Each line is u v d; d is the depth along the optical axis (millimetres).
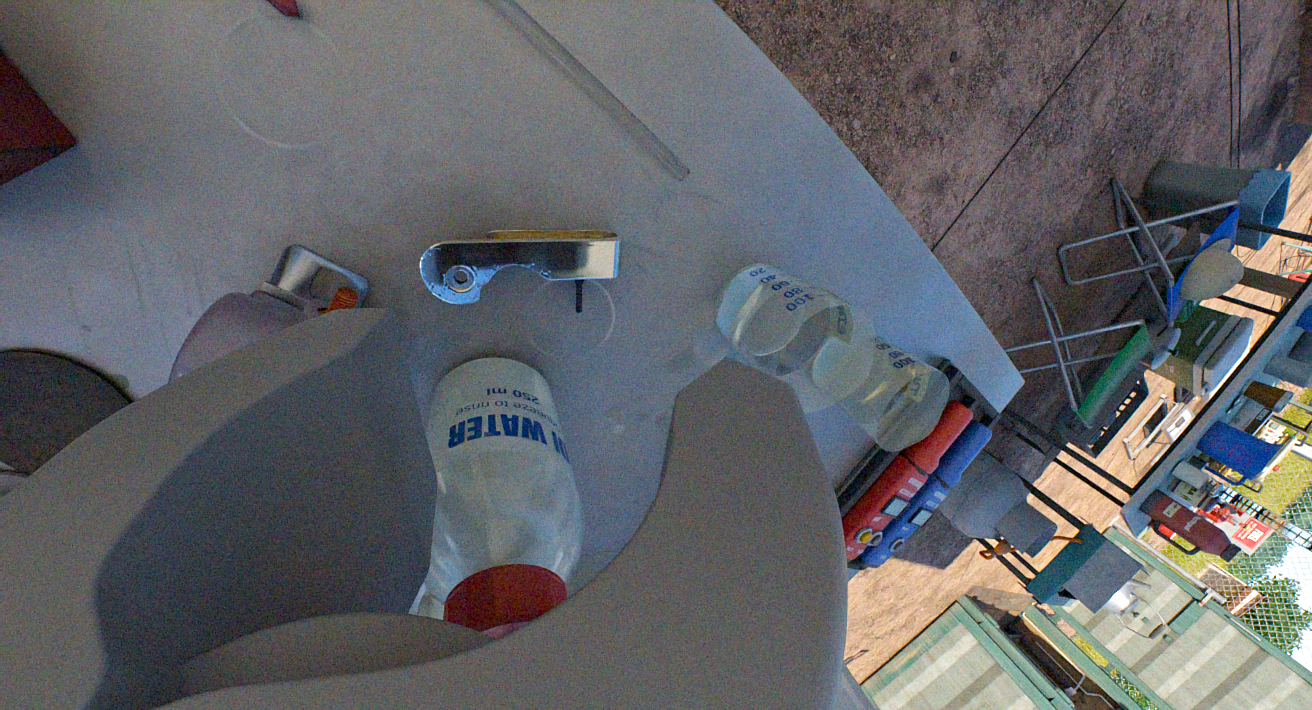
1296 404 3126
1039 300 1579
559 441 182
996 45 1103
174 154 134
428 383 208
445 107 160
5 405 141
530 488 145
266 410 56
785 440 69
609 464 271
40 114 110
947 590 3029
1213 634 3361
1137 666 3647
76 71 114
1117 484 1363
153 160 132
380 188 165
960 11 1021
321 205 159
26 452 151
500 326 209
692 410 71
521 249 178
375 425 82
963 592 3220
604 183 195
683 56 181
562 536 144
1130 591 1558
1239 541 3474
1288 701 2868
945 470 378
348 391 72
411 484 102
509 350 216
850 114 1056
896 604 2745
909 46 1022
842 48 970
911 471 347
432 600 197
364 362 77
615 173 195
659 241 217
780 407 79
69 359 145
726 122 201
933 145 1185
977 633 2999
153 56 120
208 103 132
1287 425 3246
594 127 183
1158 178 1614
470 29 151
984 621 3053
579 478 268
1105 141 1444
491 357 214
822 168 229
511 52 159
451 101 160
